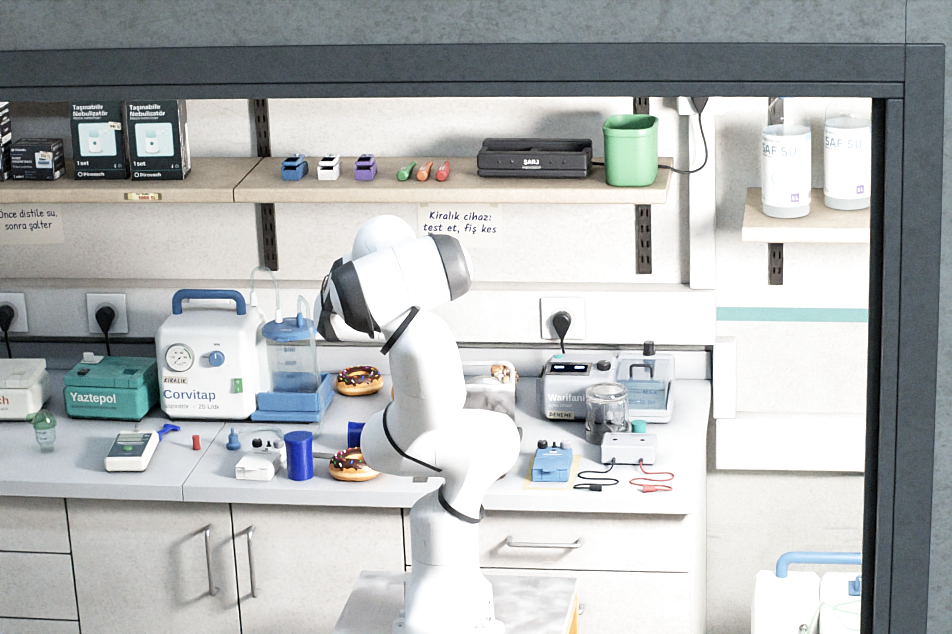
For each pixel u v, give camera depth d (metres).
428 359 3.335
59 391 4.511
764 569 4.569
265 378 4.378
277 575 4.073
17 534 4.127
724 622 4.621
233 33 1.789
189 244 4.521
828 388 4.422
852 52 1.715
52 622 4.179
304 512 4.023
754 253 4.354
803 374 4.420
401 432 3.488
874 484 1.881
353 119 4.385
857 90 1.724
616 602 3.991
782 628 4.147
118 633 4.164
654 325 4.363
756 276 4.369
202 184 4.232
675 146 4.307
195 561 4.089
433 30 1.764
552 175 4.159
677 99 4.213
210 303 4.376
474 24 1.758
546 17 1.748
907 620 1.863
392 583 3.859
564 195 4.099
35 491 4.058
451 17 1.759
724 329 4.414
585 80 1.754
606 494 3.901
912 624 1.864
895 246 1.760
